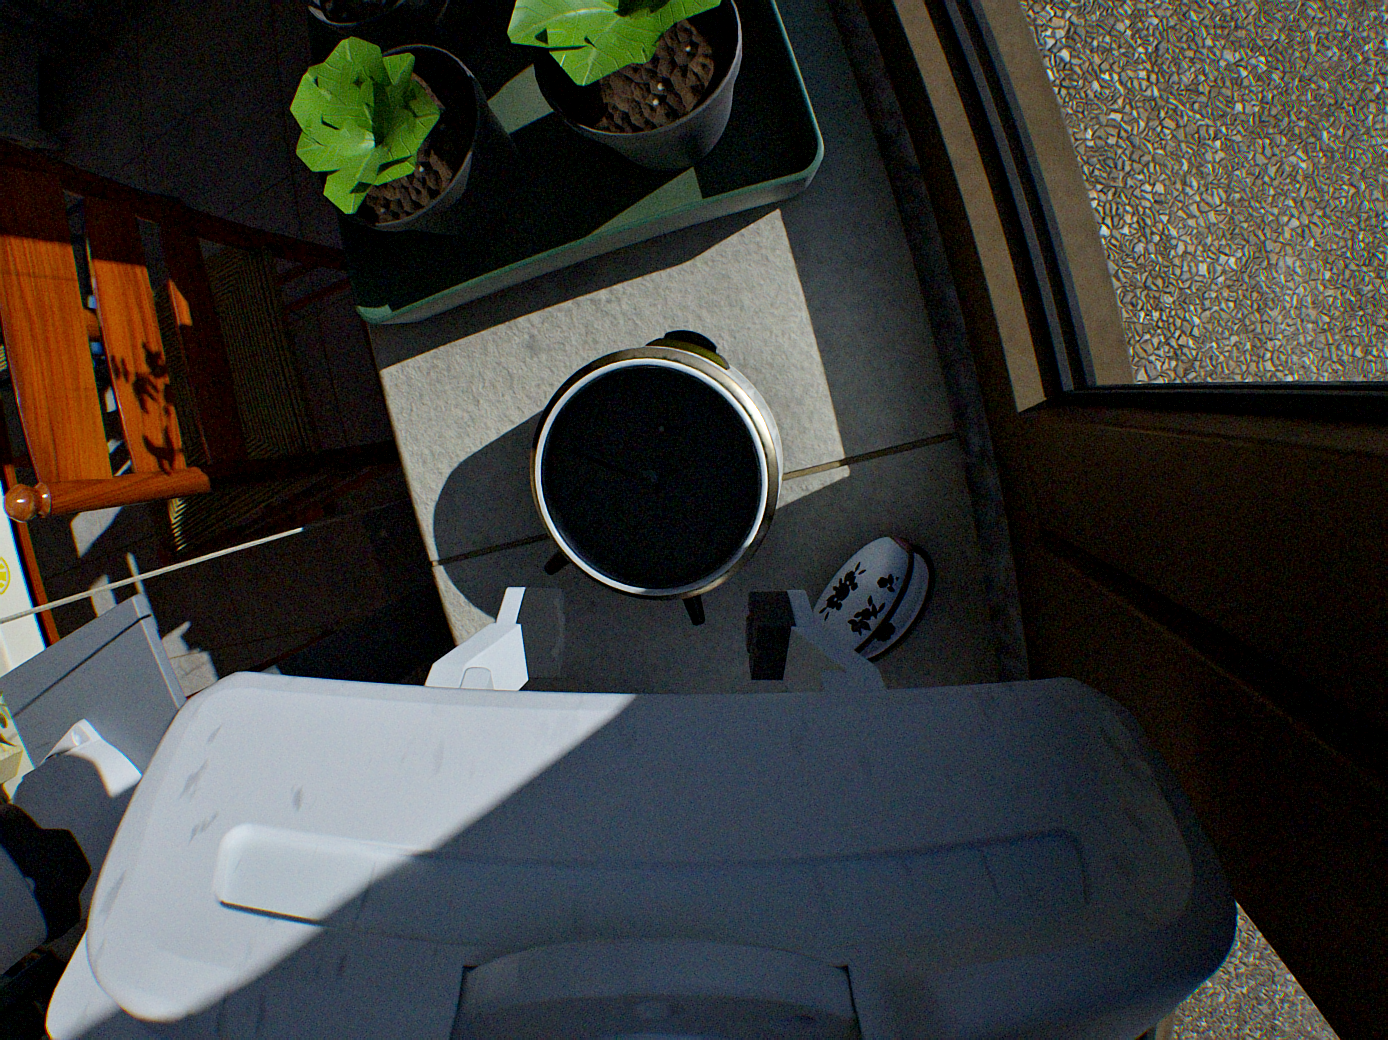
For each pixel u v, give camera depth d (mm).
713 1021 71
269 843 93
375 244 277
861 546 277
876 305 260
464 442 299
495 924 86
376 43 233
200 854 86
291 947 76
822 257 261
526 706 122
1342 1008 62
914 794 106
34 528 1597
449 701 122
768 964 71
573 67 174
